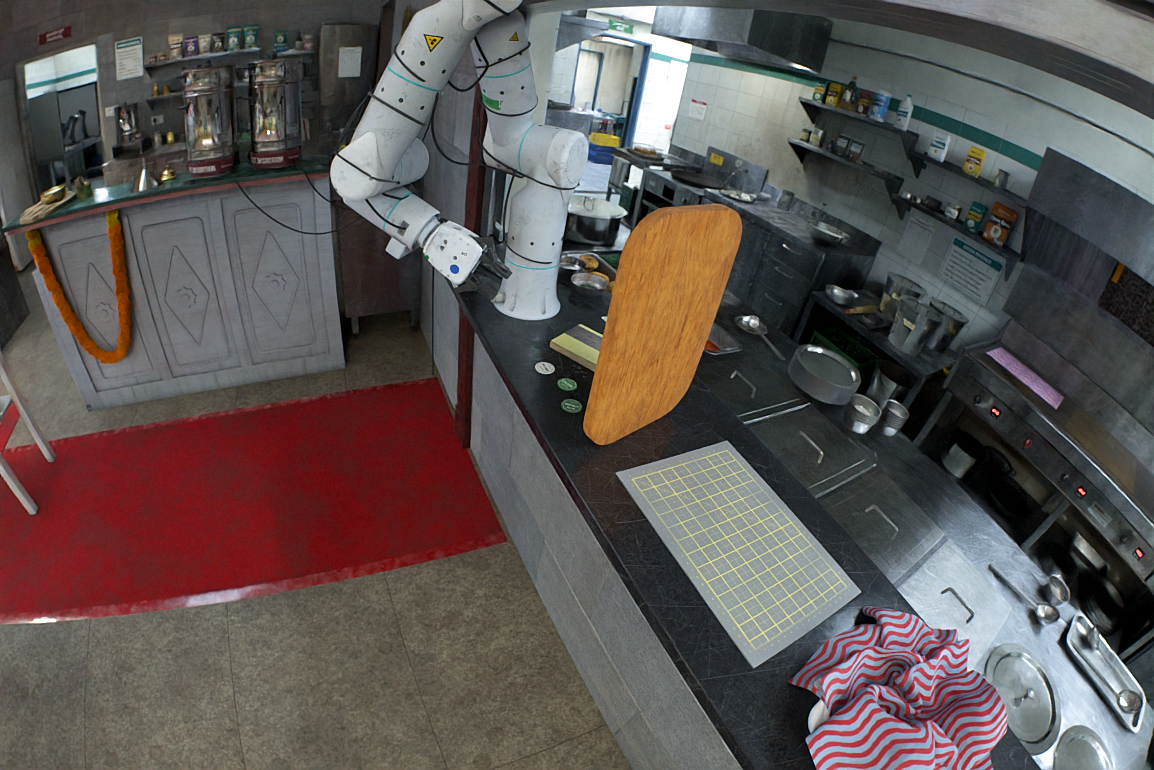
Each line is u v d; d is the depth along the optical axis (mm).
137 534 1422
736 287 3441
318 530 1672
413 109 682
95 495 1482
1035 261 1851
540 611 1582
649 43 5034
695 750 857
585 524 1190
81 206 1247
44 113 3076
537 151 894
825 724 405
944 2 270
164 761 846
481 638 1465
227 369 2152
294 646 1294
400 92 653
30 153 2651
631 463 782
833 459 1080
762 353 1463
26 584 1053
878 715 386
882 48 2431
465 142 1622
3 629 876
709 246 664
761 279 3208
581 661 1376
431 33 595
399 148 729
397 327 2878
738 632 550
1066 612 715
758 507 733
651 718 1019
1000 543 901
